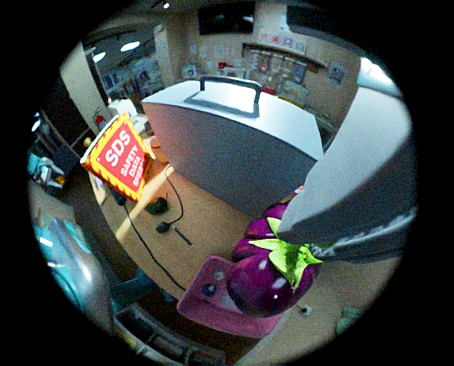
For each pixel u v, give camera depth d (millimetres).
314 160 115
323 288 389
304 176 143
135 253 295
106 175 233
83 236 555
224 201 439
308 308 328
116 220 352
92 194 1067
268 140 138
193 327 416
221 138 184
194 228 381
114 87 3906
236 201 369
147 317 354
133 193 375
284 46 800
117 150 279
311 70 910
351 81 568
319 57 641
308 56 755
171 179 487
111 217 353
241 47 1138
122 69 3487
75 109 495
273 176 184
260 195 256
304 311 323
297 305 456
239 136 161
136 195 395
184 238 353
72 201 890
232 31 869
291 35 597
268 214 110
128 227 347
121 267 663
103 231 831
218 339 329
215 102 176
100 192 411
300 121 165
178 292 241
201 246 348
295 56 878
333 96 989
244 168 213
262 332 103
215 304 222
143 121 644
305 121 169
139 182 422
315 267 53
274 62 1124
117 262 680
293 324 284
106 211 363
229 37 1019
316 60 729
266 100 204
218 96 196
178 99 189
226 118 147
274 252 71
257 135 142
